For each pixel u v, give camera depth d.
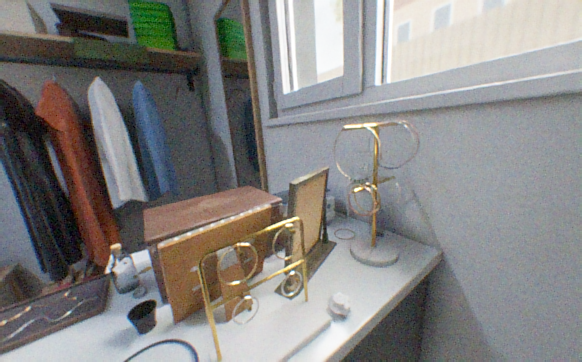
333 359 0.288
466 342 0.484
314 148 0.775
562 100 0.308
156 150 1.175
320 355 0.283
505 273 0.402
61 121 1.034
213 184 1.993
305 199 0.402
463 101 0.385
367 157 0.592
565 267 0.339
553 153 0.325
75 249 1.198
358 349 0.367
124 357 0.300
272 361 0.267
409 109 0.464
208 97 1.689
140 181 1.256
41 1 1.233
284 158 0.955
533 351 0.392
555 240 0.342
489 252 0.415
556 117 0.316
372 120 0.562
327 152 0.724
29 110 1.159
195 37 1.645
